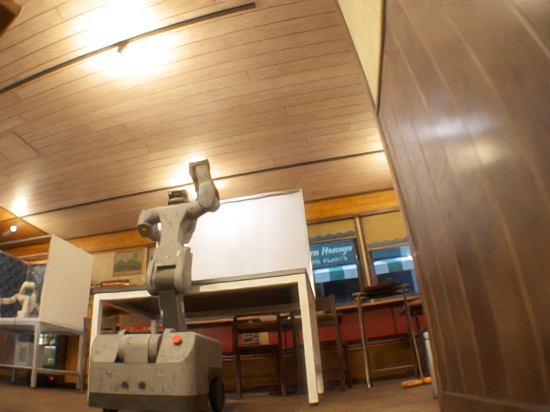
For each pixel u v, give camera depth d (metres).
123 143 3.586
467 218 0.510
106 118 3.220
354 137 3.749
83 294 4.245
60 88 2.802
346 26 1.289
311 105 3.272
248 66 2.809
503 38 0.311
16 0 1.988
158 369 1.340
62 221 5.141
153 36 2.463
